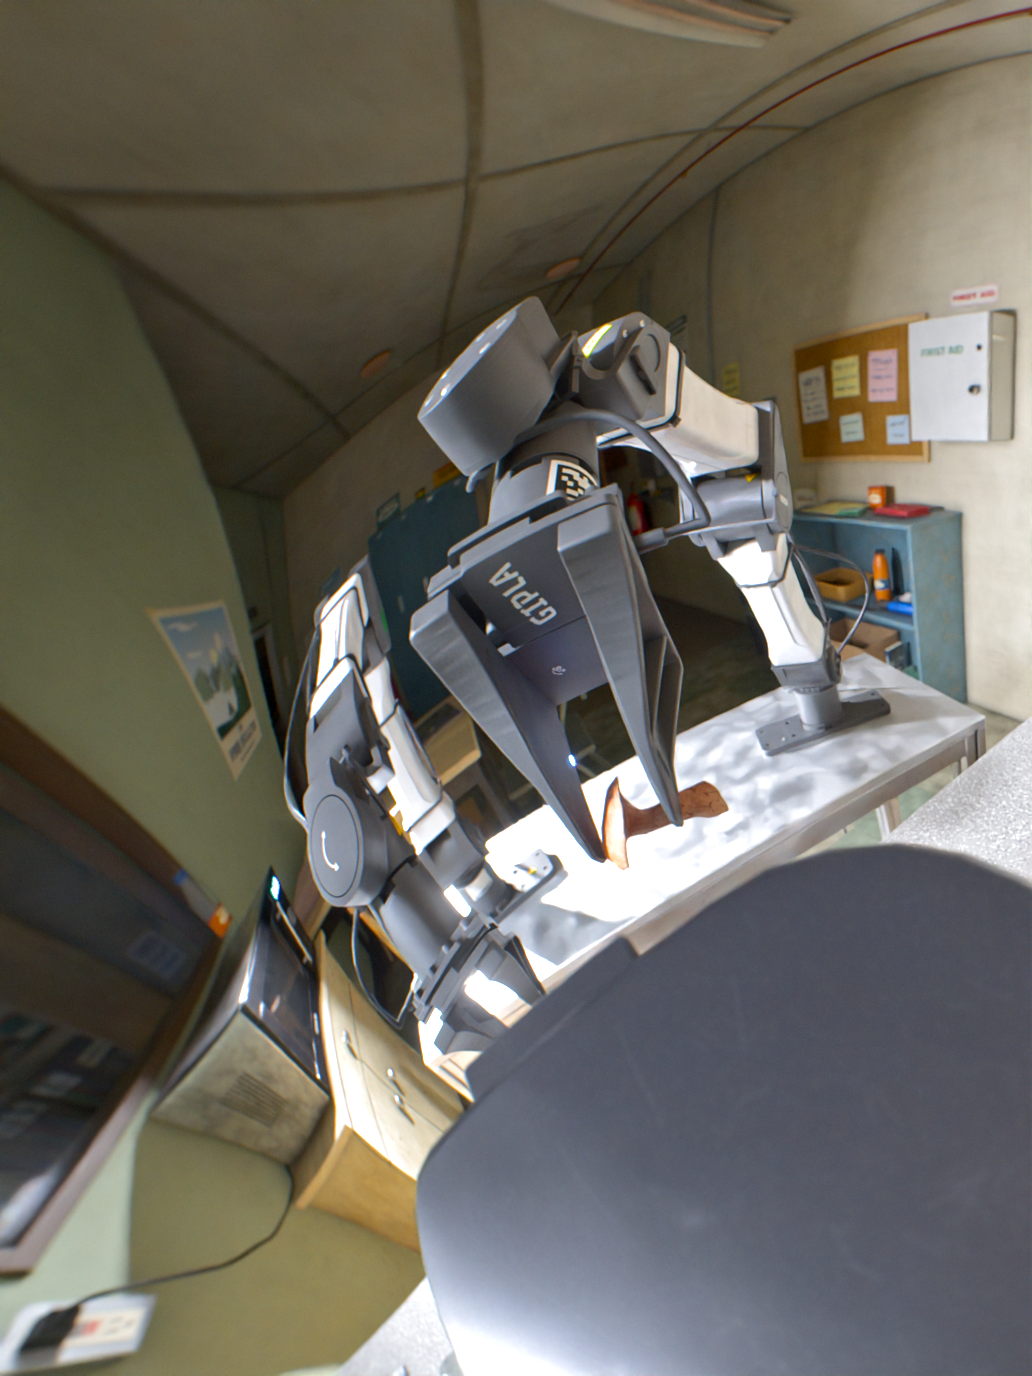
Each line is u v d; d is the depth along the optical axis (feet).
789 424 7.080
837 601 7.508
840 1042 0.255
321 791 0.250
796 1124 0.217
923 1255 0.174
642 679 0.511
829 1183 0.196
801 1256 0.166
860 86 1.893
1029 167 3.155
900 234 4.311
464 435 0.286
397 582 6.170
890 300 5.012
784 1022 0.261
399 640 6.900
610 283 6.945
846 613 8.803
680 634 10.788
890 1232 0.181
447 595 0.296
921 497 6.638
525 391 0.332
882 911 0.326
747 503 1.271
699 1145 0.199
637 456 10.207
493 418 0.310
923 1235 0.182
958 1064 0.251
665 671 0.660
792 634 1.847
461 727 3.469
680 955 0.286
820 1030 0.260
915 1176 0.204
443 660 0.325
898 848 0.372
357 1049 0.950
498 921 1.368
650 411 0.652
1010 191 3.468
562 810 0.496
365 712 0.442
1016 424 5.347
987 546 6.544
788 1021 0.262
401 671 7.261
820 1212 0.185
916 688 2.711
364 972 2.522
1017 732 2.432
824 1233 0.177
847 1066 0.245
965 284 4.498
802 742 2.296
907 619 6.896
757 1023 0.258
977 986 0.288
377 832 0.407
